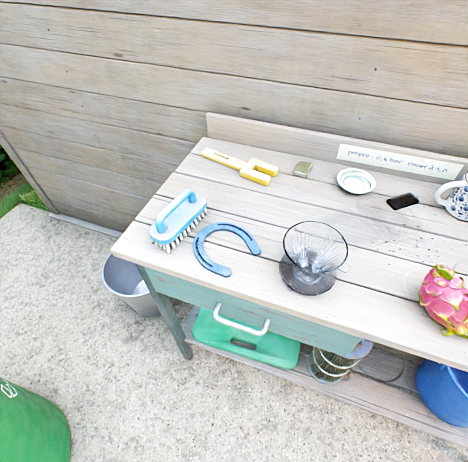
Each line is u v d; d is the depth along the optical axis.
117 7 0.751
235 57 0.741
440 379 0.807
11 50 0.979
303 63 0.696
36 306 1.399
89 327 1.329
